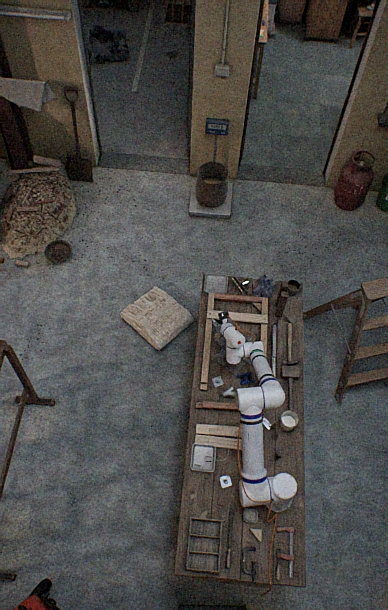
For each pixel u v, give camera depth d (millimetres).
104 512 4398
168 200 6019
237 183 6172
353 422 4830
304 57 7309
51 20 4802
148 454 4638
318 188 6171
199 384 4159
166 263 5606
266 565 3553
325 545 4325
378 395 4963
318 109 6815
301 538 3640
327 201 6080
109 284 5461
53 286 5431
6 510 4383
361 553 4304
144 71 7073
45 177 5800
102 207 5943
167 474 4560
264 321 4376
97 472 4552
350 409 4889
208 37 4808
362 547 4326
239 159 6214
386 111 5326
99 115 6647
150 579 4169
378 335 5267
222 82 5173
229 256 5673
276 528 3667
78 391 4897
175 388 4938
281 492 3505
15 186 5767
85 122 5712
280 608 4099
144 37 7417
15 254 5574
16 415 4390
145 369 5021
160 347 5048
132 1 7581
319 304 5419
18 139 5699
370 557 4292
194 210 5858
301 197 6098
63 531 4319
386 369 4835
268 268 5613
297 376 4152
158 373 5005
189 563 3540
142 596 4111
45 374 4968
